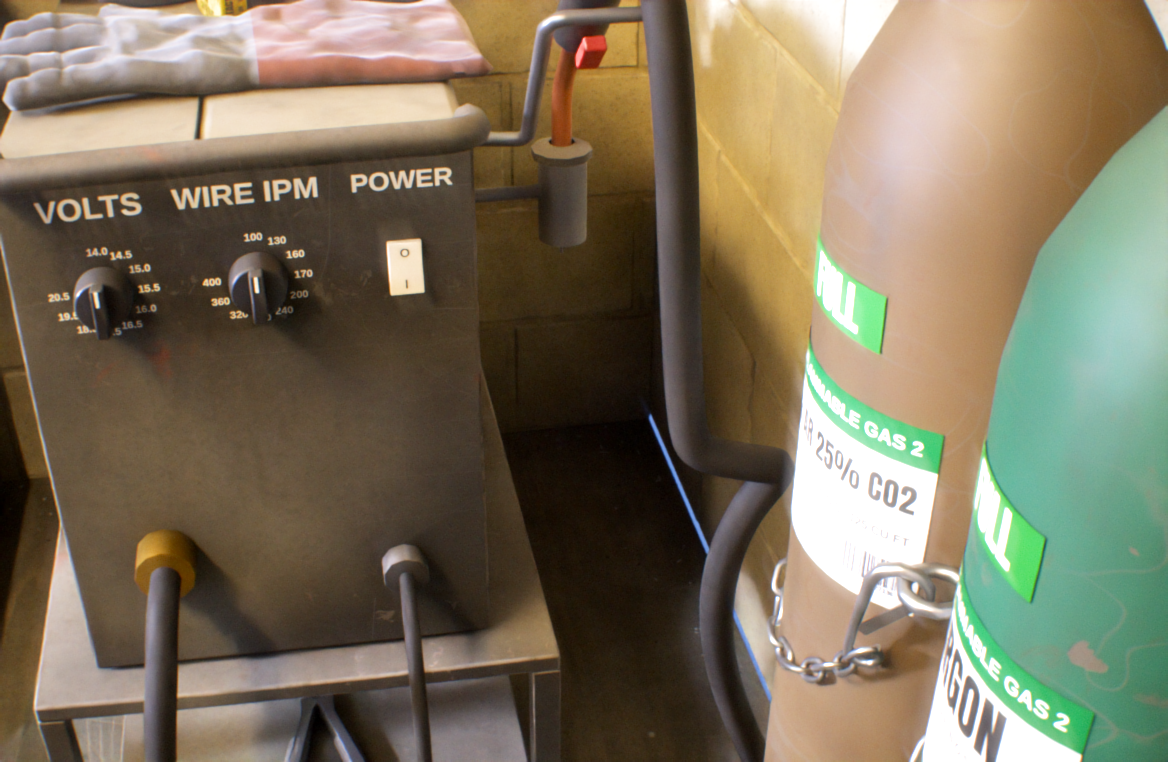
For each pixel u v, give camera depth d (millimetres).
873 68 656
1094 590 497
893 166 638
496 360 2075
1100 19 600
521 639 1137
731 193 1632
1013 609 536
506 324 2052
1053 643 520
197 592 1073
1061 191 605
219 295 951
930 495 693
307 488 1042
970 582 574
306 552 1071
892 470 699
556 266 2015
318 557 1076
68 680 1089
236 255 938
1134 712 507
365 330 984
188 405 989
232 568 1067
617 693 1683
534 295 2032
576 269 2023
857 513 727
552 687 1139
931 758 627
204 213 919
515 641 1135
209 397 989
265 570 1073
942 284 639
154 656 974
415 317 986
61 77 936
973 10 612
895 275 654
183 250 930
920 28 630
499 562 1219
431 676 1111
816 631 787
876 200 651
